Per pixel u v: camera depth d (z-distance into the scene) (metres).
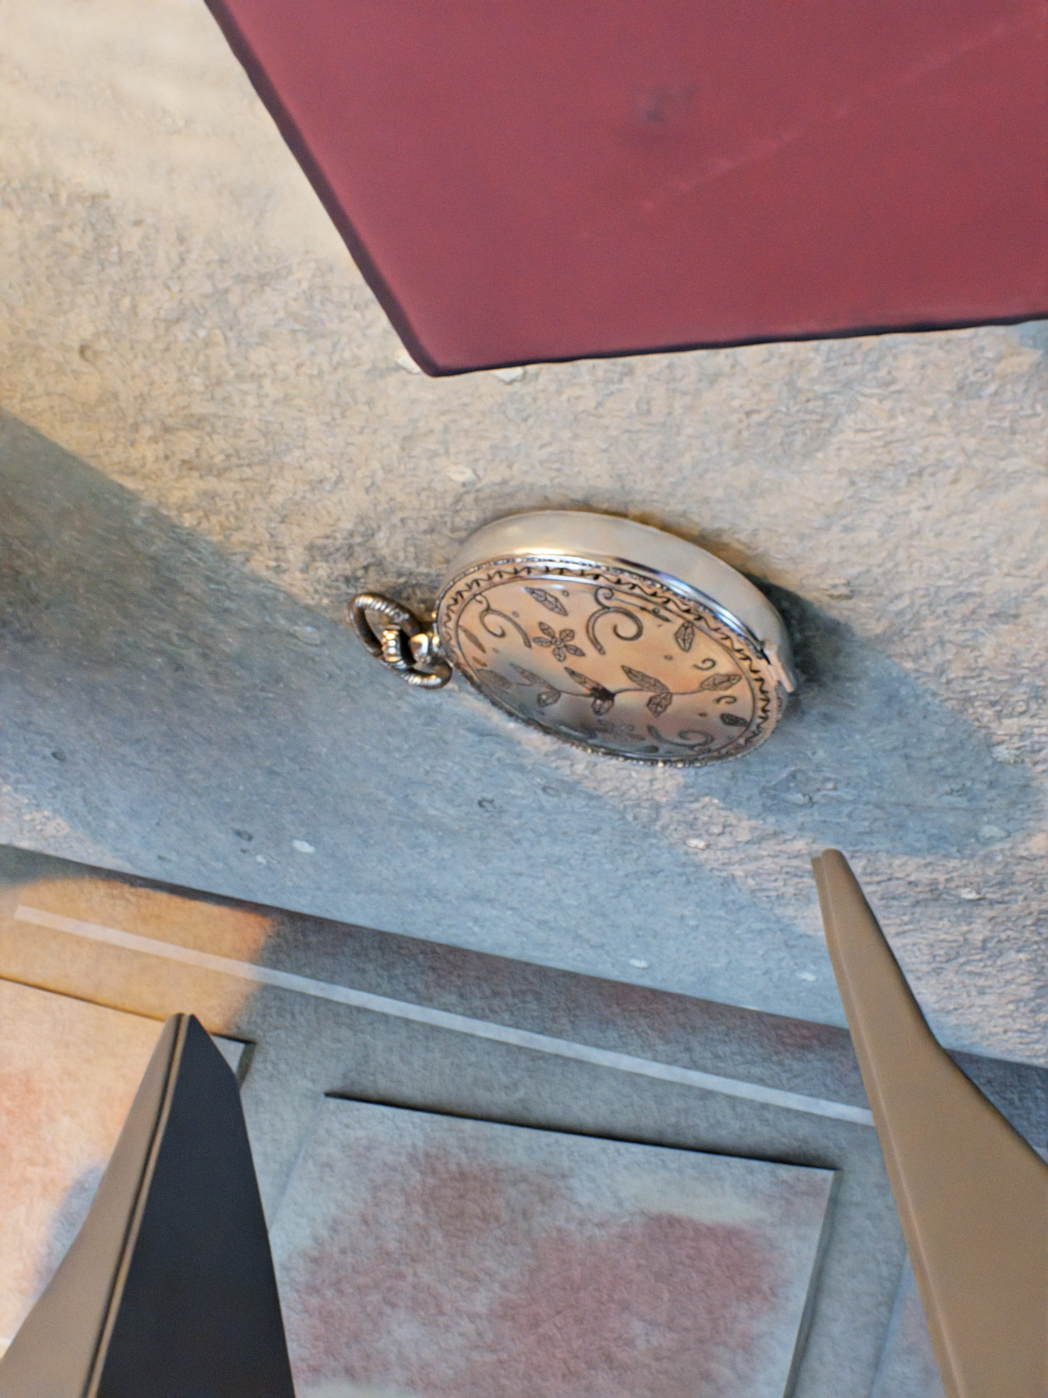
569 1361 0.321
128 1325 0.155
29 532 0.256
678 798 0.270
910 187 0.098
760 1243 0.330
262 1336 0.179
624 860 0.292
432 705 0.266
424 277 0.114
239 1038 0.367
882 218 0.100
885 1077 0.145
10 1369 0.152
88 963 0.380
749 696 0.219
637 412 0.198
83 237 0.198
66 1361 0.150
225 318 0.203
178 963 0.378
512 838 0.296
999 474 0.190
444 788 0.288
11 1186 0.351
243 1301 0.177
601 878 0.300
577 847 0.293
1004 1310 0.124
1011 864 0.260
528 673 0.227
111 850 0.350
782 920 0.295
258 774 0.302
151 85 0.175
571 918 0.317
